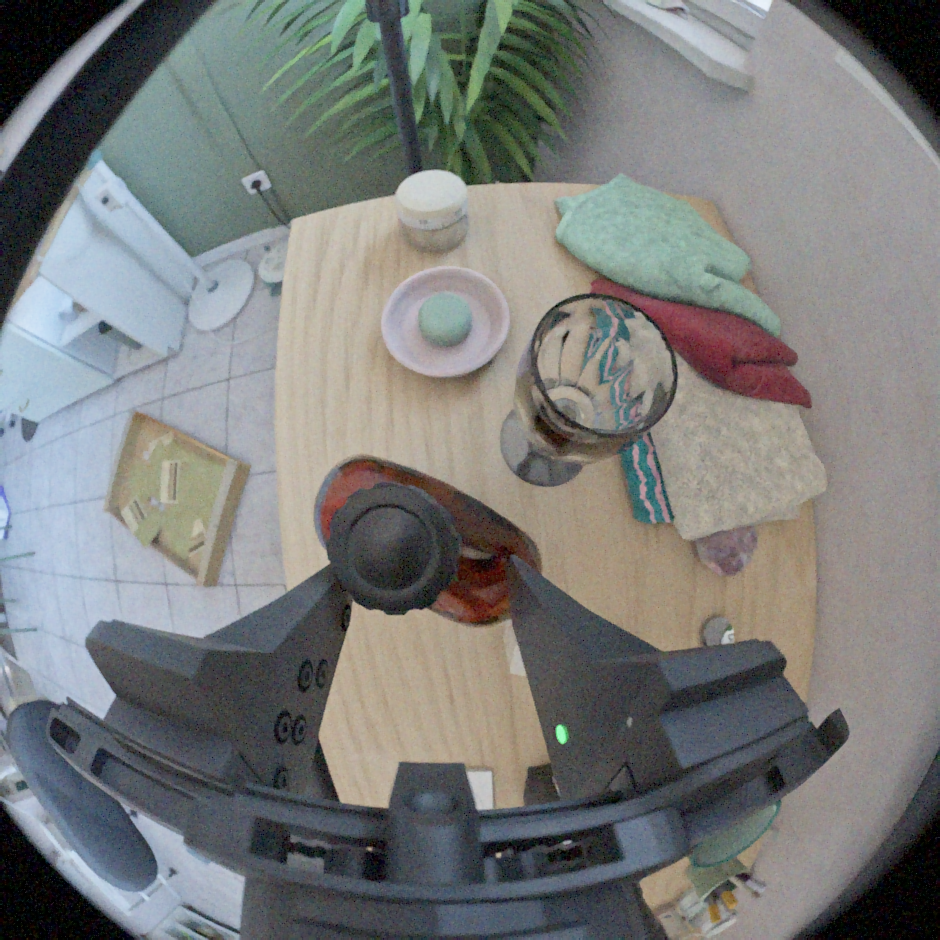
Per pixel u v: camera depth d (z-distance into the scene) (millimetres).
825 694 242
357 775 269
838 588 256
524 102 808
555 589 101
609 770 56
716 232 314
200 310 1091
